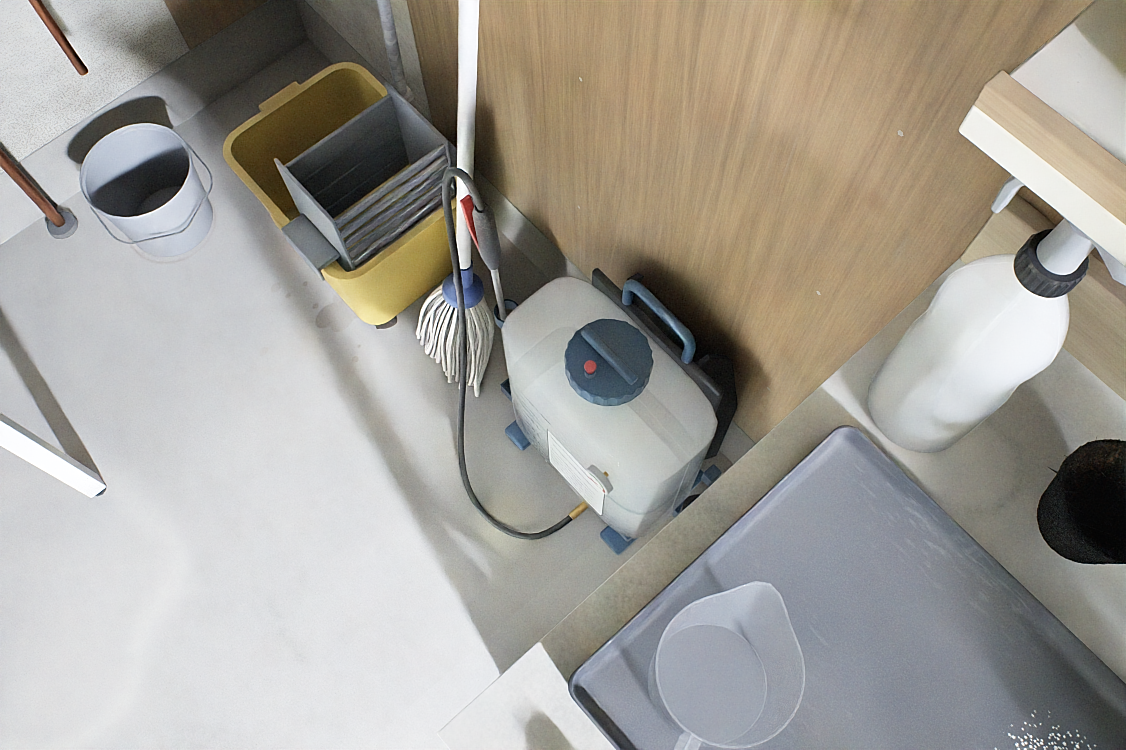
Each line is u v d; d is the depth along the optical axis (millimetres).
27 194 1771
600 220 1464
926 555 733
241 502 1682
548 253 1748
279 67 2039
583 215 1504
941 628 712
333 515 1672
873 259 975
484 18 1321
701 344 1468
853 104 847
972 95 733
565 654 711
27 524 1670
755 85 941
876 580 726
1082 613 719
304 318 1815
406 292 1698
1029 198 755
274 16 1953
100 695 1561
